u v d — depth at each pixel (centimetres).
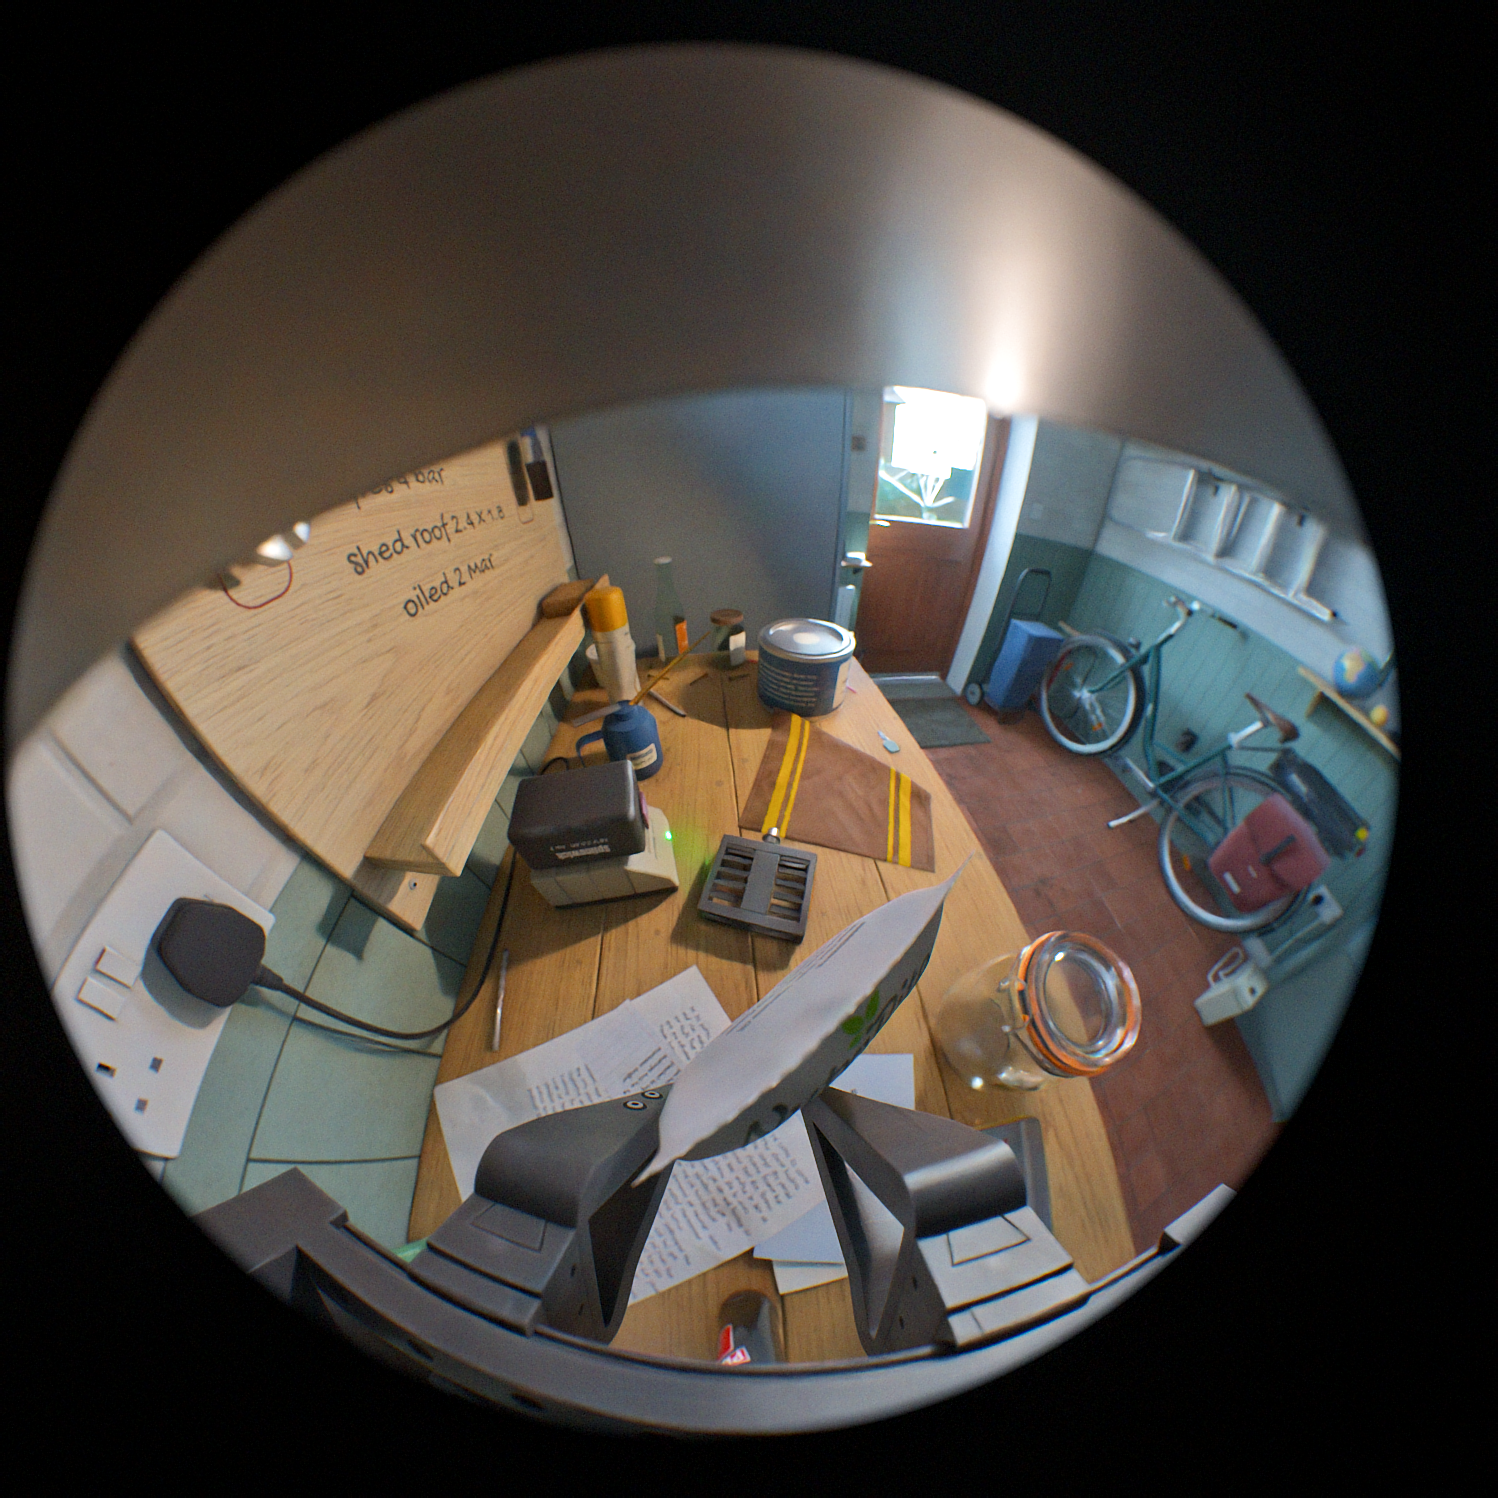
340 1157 9.0
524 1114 18.8
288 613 13.6
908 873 34.0
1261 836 39.7
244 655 11.0
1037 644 146.1
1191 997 51.7
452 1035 23.2
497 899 34.7
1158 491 83.2
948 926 28.8
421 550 25.3
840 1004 5.0
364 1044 15.2
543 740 53.8
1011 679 166.0
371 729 20.9
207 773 9.4
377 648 21.4
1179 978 59.1
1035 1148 11.8
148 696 6.2
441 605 28.9
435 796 23.2
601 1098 20.4
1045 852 116.8
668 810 43.7
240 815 11.2
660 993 27.2
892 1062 20.4
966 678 200.8
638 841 29.4
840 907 32.3
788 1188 14.5
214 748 9.4
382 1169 11.2
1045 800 137.3
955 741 175.4
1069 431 97.3
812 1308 7.4
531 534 47.1
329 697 17.2
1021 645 154.2
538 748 51.9
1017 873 112.8
